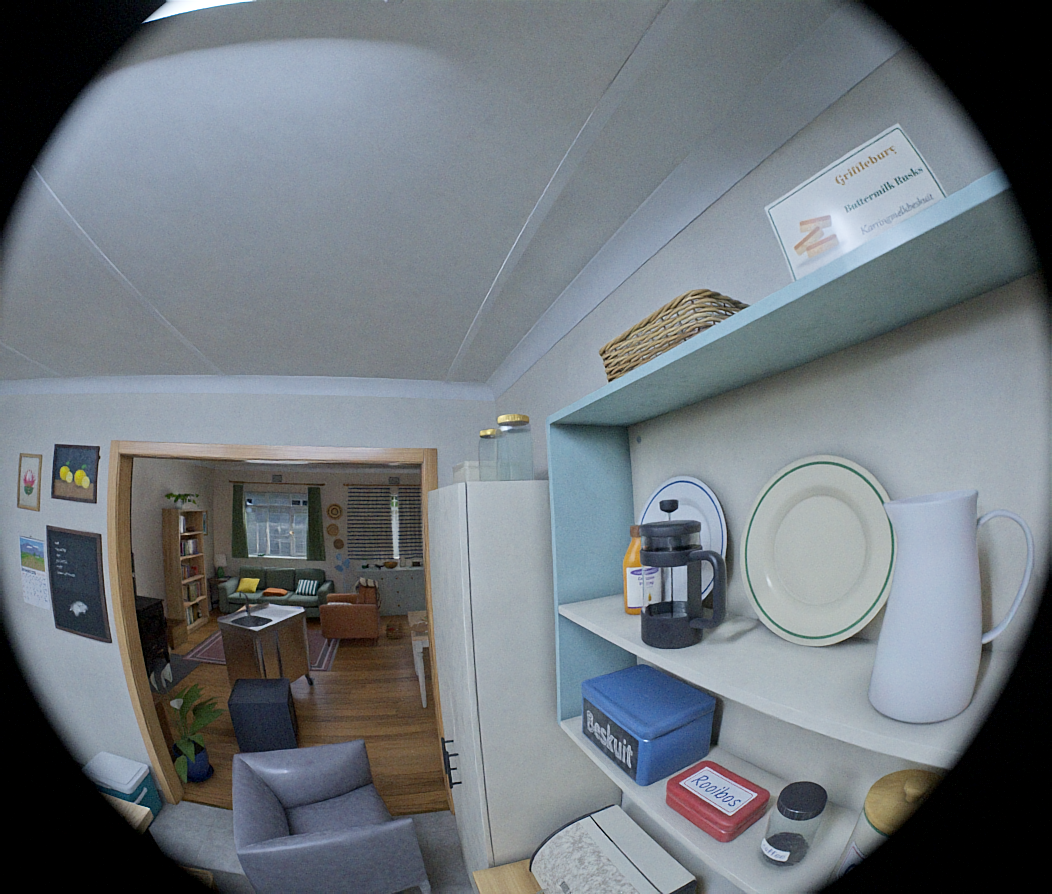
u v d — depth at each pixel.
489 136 0.556
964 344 0.230
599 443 0.883
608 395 0.627
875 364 0.354
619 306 0.967
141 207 0.492
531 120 0.523
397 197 0.690
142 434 1.404
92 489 1.222
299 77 0.366
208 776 1.301
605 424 0.881
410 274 0.989
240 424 1.623
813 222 0.294
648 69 0.403
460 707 0.833
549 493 0.870
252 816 0.718
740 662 0.381
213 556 5.241
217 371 1.493
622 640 0.543
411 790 1.712
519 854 0.636
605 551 0.836
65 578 1.031
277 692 2.102
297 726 2.216
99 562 1.155
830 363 0.422
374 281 1.002
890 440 0.335
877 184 0.214
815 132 0.371
